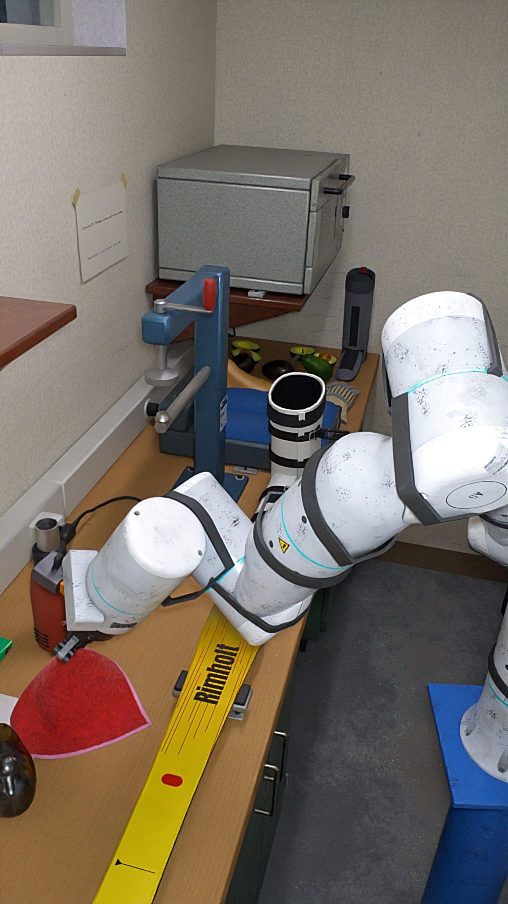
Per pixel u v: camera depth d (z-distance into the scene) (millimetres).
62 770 1042
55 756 1059
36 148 1348
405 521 648
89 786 1021
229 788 1030
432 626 2635
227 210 1856
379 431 2700
